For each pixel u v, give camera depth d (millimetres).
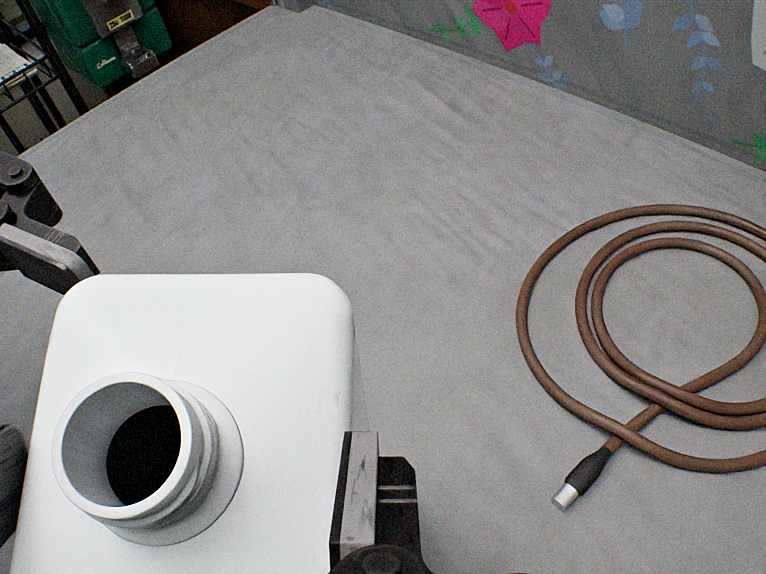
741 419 339
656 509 324
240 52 724
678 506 323
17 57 1008
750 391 358
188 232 527
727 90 454
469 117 572
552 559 317
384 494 105
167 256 512
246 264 492
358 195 524
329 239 495
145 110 672
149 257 515
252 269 487
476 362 402
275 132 603
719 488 325
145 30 1079
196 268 497
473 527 334
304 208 524
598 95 551
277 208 529
